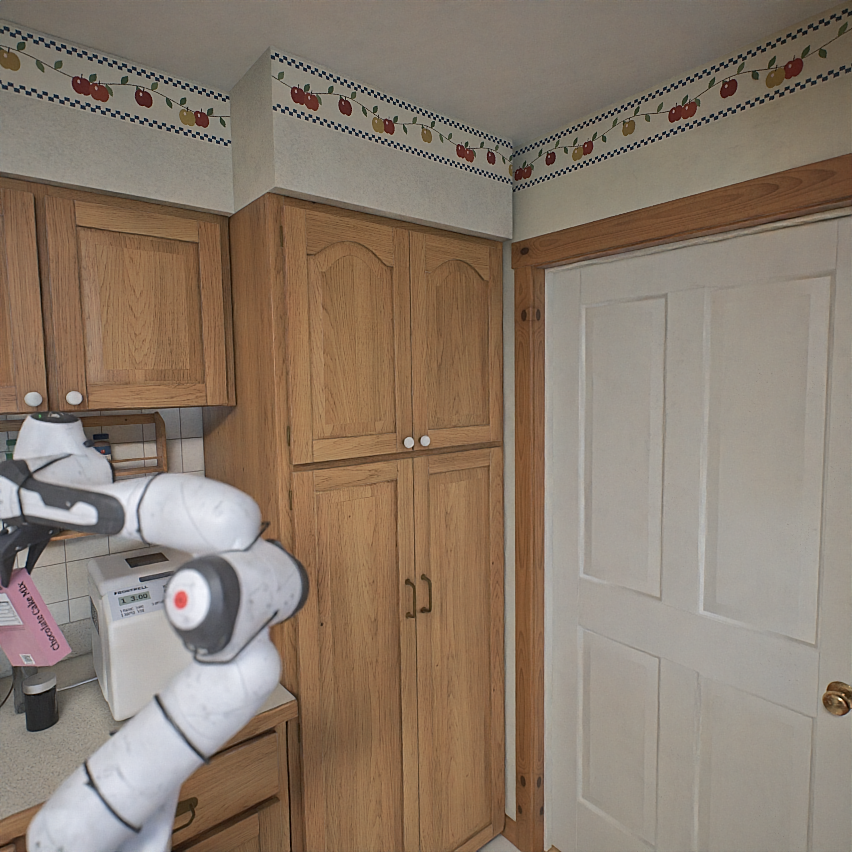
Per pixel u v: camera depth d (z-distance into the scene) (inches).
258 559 29.36
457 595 68.61
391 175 58.08
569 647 73.99
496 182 67.97
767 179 49.06
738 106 51.10
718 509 58.13
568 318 70.85
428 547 65.12
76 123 48.72
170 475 32.20
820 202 46.38
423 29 47.36
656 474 63.37
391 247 59.57
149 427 66.01
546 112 62.46
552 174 67.33
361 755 60.58
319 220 54.00
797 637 53.46
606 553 68.86
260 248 53.40
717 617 58.98
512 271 73.17
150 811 28.30
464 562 69.09
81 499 30.50
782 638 54.21
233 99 56.14
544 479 73.80
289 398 53.25
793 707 53.75
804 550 52.36
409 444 61.12
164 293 54.43
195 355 56.73
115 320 51.86
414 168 59.93
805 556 52.35
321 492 56.05
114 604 50.38
